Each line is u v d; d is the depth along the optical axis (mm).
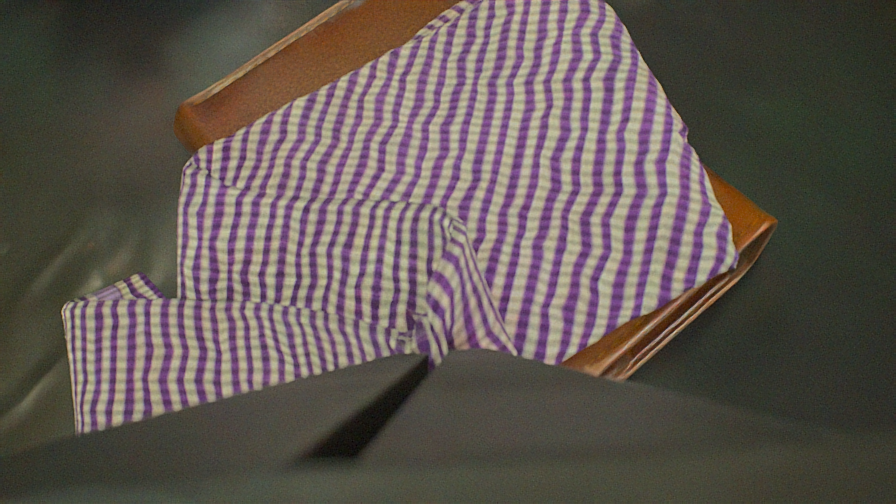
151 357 169
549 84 172
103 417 170
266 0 255
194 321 166
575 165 162
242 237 168
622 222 153
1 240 221
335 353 142
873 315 180
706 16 229
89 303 176
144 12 260
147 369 169
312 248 161
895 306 180
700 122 211
